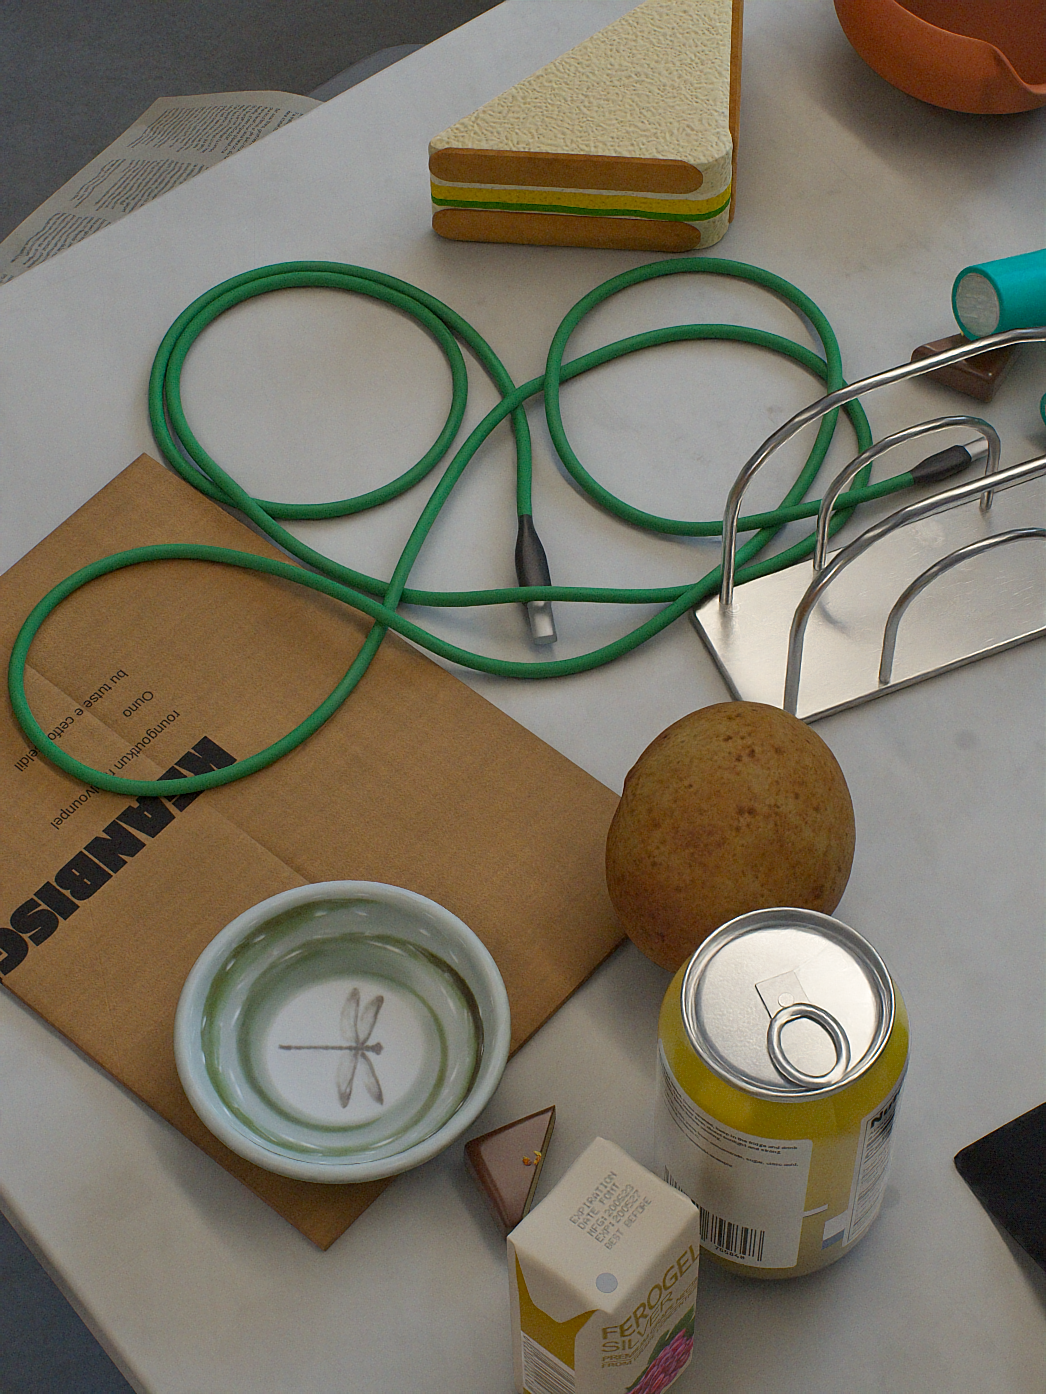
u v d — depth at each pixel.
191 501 1.054
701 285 1.105
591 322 1.097
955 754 1.000
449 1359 0.894
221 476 1.052
